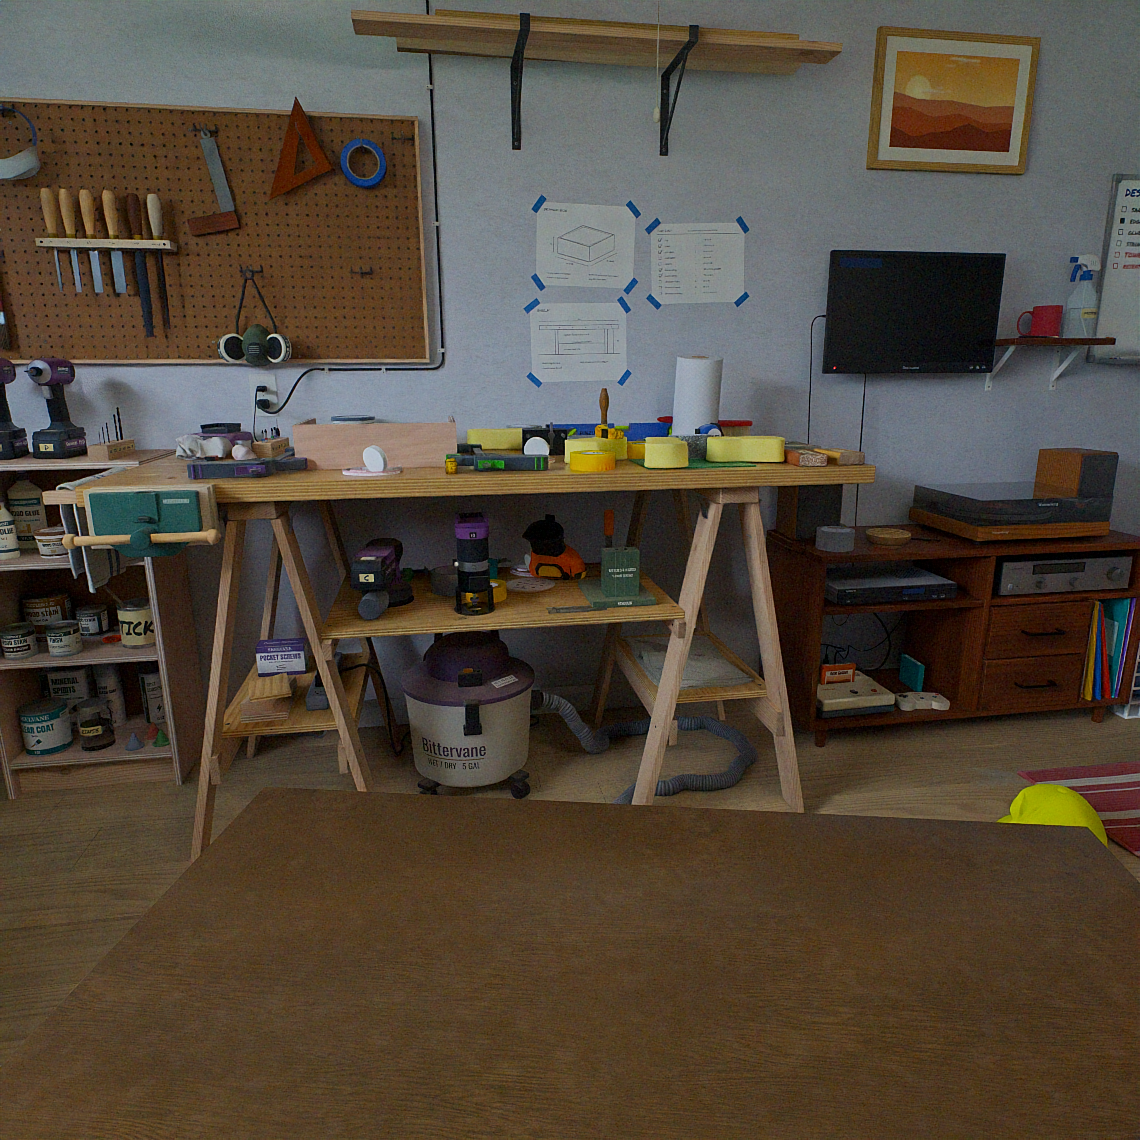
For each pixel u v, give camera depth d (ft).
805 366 7.974
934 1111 2.251
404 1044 2.483
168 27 6.391
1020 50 7.528
